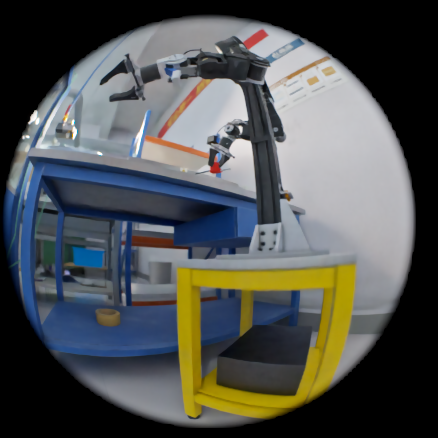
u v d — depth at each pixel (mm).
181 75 319
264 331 475
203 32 1895
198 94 2614
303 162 1093
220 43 411
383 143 584
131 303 1173
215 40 2103
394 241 548
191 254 2098
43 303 898
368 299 622
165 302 1320
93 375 380
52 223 1003
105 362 508
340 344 180
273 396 244
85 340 399
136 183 537
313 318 885
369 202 702
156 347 482
